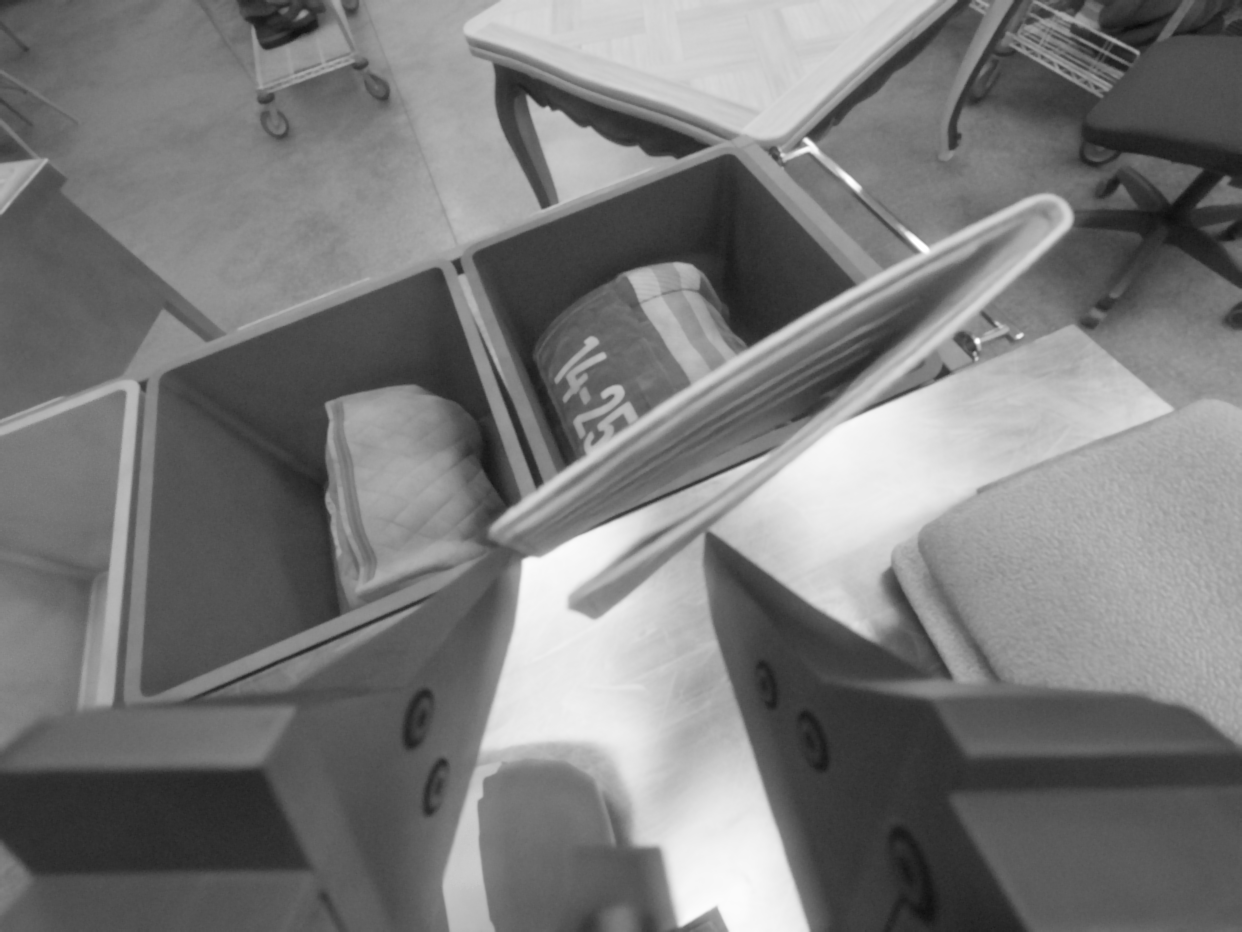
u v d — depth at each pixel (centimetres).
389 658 7.6
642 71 103.1
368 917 6.3
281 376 84.1
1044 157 182.9
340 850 5.7
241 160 257.6
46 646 92.0
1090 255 160.9
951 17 121.7
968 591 30.9
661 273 83.1
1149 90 123.8
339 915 5.6
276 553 84.4
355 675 7.2
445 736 8.3
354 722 5.9
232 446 85.2
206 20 347.7
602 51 108.9
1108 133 124.5
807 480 44.1
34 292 100.0
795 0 107.7
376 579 68.7
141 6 377.0
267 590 78.8
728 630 10.6
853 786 6.4
